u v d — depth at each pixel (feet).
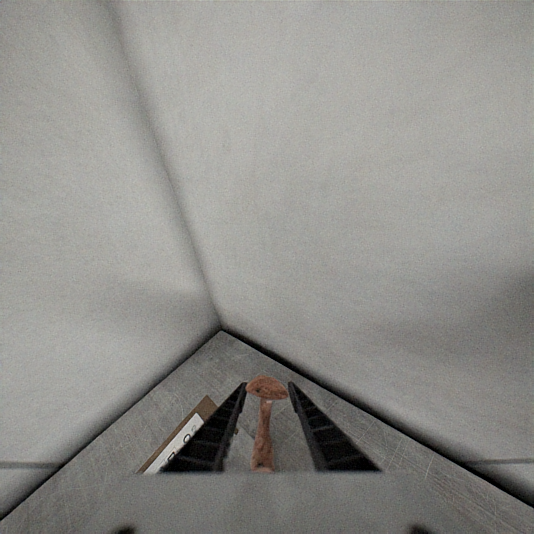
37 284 0.537
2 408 0.551
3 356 0.521
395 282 0.471
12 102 0.415
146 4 0.432
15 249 0.482
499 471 0.649
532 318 0.355
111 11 0.493
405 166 0.335
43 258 0.531
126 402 0.947
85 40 0.479
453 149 0.291
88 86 0.507
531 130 0.244
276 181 0.501
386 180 0.362
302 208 0.503
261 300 0.928
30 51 0.415
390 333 0.575
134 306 0.825
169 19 0.422
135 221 0.720
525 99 0.234
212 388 0.986
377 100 0.308
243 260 0.815
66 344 0.644
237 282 0.965
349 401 1.010
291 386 0.407
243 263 0.828
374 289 0.518
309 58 0.326
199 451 0.215
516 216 0.294
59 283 0.579
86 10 0.466
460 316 0.428
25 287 0.518
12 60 0.400
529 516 0.559
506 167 0.272
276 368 1.099
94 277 0.656
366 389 0.841
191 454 0.216
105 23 0.500
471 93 0.254
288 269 0.678
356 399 0.951
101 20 0.492
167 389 0.986
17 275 0.498
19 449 0.617
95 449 0.744
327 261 0.556
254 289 0.905
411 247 0.405
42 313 0.565
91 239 0.616
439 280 0.410
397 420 0.840
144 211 0.738
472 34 0.230
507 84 0.235
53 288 0.570
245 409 0.878
